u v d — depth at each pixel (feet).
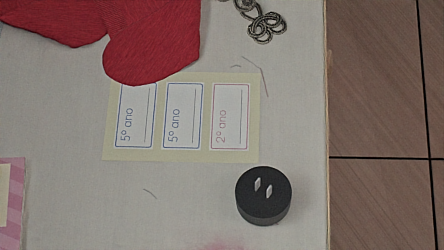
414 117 6.038
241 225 3.108
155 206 3.142
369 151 5.912
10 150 3.247
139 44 3.458
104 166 3.217
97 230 3.097
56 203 3.146
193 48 3.427
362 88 6.149
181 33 3.465
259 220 3.052
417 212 5.700
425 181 5.807
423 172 5.838
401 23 6.414
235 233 3.093
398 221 5.670
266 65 3.428
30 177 3.195
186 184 3.184
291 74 3.408
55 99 3.352
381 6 6.486
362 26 6.401
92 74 3.406
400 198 5.748
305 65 3.428
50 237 3.084
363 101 6.098
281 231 3.097
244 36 3.493
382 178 5.817
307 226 3.106
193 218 3.120
